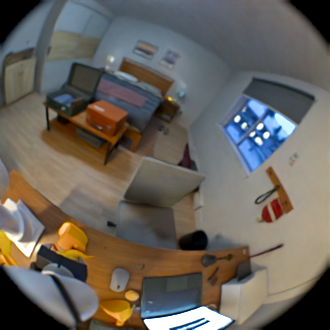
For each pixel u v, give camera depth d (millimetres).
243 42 849
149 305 164
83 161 1202
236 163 1308
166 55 2304
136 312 122
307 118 469
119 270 244
